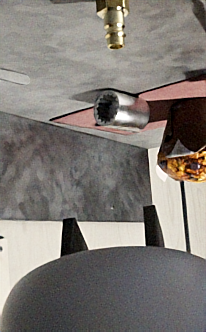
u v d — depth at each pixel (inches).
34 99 19.96
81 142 25.74
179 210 34.72
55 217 23.16
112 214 27.17
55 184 23.51
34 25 13.50
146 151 31.42
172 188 34.30
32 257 21.85
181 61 16.96
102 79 18.21
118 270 5.85
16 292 6.35
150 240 6.79
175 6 12.98
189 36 14.94
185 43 15.45
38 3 12.31
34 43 14.66
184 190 35.87
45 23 13.43
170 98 20.84
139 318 5.40
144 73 17.89
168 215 33.22
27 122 22.50
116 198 27.74
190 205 36.36
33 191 22.16
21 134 22.05
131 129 19.88
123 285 5.69
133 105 19.37
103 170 27.06
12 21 13.16
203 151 19.75
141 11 13.14
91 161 26.24
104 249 6.22
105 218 26.55
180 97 20.79
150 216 7.07
